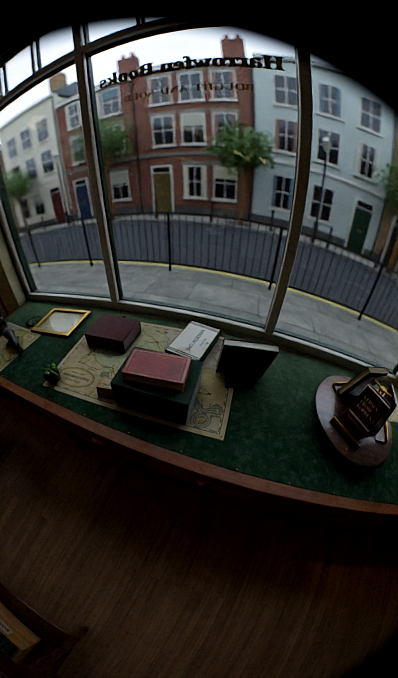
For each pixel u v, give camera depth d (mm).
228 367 915
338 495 548
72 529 1065
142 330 1232
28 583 796
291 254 727
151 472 1210
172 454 753
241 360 828
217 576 839
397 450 578
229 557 906
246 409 847
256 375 928
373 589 458
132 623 674
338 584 601
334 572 668
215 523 1054
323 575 682
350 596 505
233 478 672
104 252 1111
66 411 903
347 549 738
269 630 536
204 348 1012
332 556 745
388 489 486
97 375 1026
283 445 724
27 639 414
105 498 1200
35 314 1497
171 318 1286
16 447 1442
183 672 421
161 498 1187
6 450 1423
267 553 879
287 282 828
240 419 820
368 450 565
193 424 824
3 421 1603
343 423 645
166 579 857
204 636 588
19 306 1648
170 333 1197
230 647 509
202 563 903
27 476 1291
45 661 265
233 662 428
